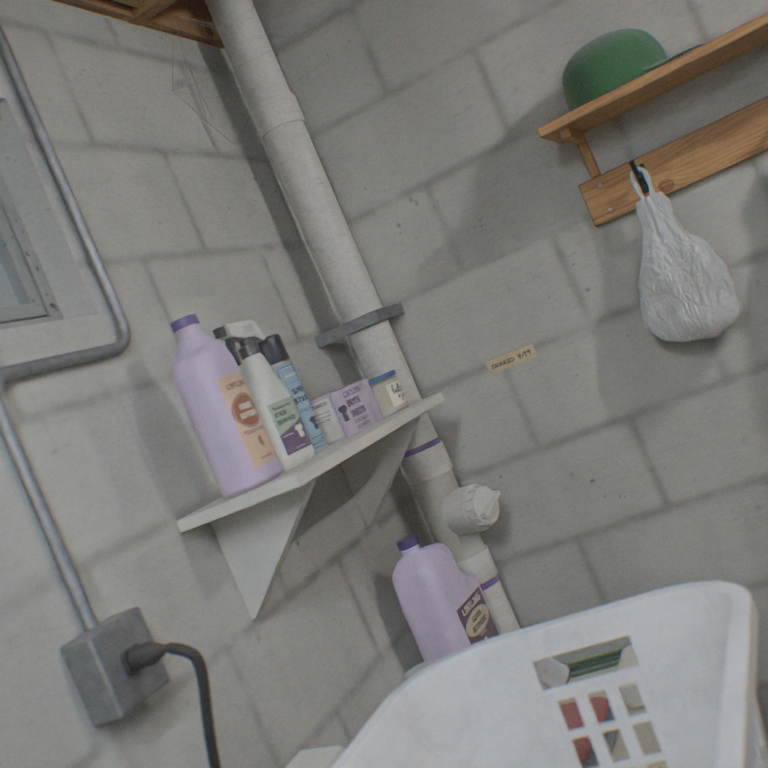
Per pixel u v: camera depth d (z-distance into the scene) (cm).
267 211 212.3
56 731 114.7
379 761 95.9
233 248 193.4
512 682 108.0
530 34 198.6
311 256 223.2
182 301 170.8
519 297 207.9
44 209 150.1
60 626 121.0
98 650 118.1
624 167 194.4
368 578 191.6
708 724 99.3
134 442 145.9
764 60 184.4
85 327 145.9
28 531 122.1
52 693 116.2
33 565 120.8
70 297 151.0
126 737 123.6
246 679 148.2
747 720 69.6
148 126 182.5
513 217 205.7
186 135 193.7
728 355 195.0
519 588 218.3
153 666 125.0
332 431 174.6
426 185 211.2
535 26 198.0
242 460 143.3
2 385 124.7
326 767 124.0
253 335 162.1
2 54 151.0
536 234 204.6
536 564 216.0
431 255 213.3
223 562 153.8
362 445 159.8
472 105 205.0
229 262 190.0
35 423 129.9
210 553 151.8
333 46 213.6
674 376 199.3
